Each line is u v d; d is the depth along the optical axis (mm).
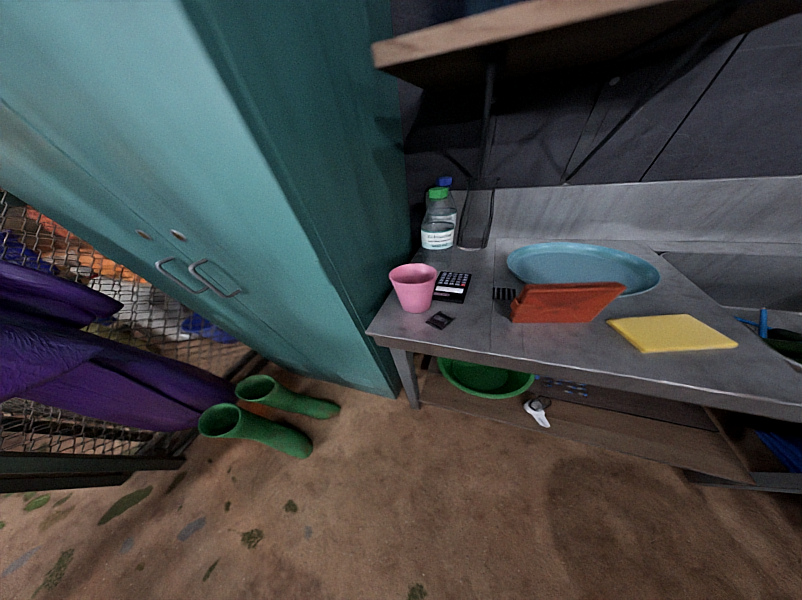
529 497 683
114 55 170
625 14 179
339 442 865
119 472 804
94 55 174
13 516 782
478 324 362
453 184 555
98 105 208
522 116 421
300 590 585
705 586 527
